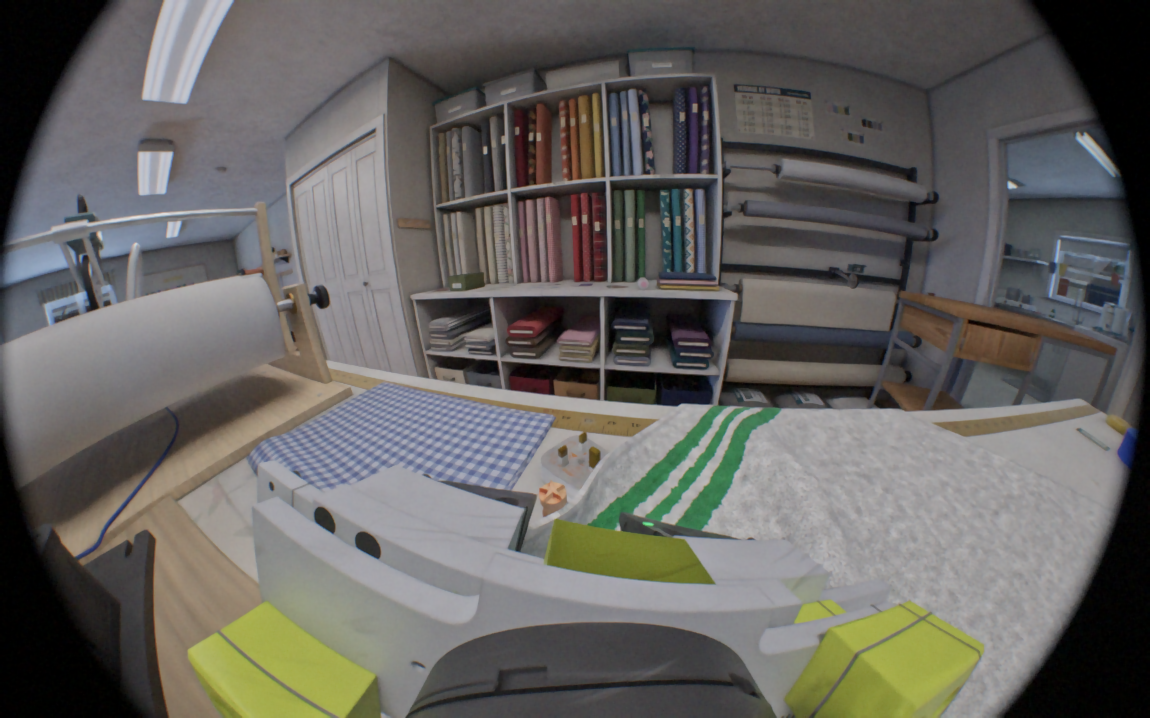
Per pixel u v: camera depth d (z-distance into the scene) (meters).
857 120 0.999
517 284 1.721
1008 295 1.217
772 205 1.210
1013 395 0.882
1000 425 0.117
